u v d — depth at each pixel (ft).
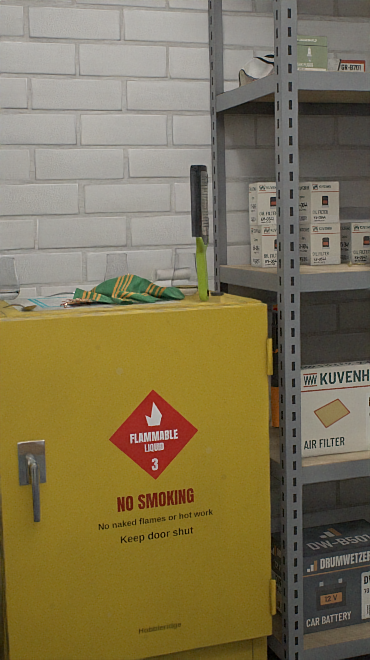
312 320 8.129
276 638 6.969
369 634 6.974
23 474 5.881
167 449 6.190
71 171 7.295
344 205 8.105
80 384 5.947
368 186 8.161
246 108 7.678
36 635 6.040
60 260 7.345
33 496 5.775
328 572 7.010
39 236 7.271
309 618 6.997
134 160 7.449
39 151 7.197
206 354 6.206
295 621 6.699
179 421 6.196
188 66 7.507
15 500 5.894
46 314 5.956
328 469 6.657
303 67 6.530
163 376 6.125
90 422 5.997
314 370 6.771
